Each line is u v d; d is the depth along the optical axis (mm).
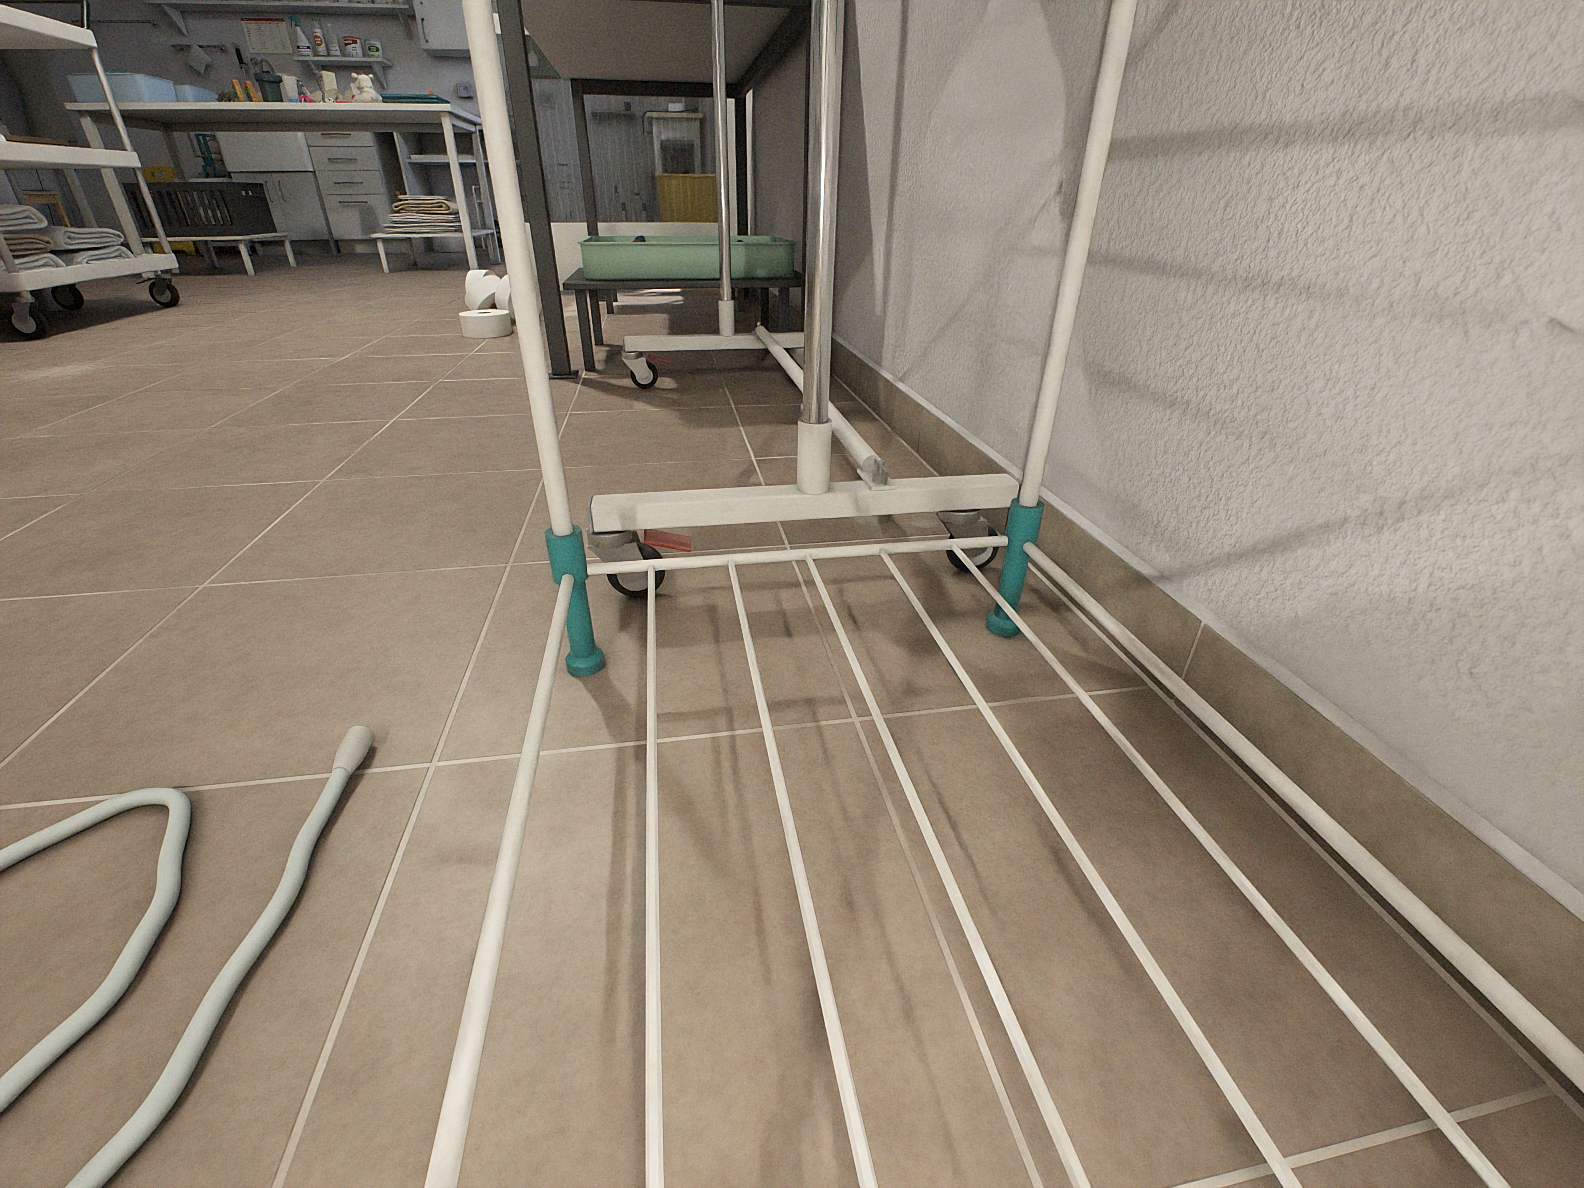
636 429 1232
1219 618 523
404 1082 318
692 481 1007
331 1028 339
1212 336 507
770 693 578
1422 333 363
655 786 354
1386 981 363
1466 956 272
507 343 1956
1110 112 451
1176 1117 309
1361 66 380
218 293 3023
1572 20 287
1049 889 414
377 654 620
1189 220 519
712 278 1603
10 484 981
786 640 647
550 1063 327
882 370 1283
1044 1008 352
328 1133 299
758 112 2468
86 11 2220
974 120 848
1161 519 578
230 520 874
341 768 476
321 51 4905
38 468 1041
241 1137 297
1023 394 788
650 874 307
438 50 4951
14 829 441
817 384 627
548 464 506
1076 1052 333
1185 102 512
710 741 526
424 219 3771
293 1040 333
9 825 443
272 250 5170
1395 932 389
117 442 1154
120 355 1810
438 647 631
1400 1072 237
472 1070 235
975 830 453
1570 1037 310
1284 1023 345
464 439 1174
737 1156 295
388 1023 341
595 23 1650
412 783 484
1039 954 378
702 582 743
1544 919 318
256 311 2520
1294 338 440
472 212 5706
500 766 500
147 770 490
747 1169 291
